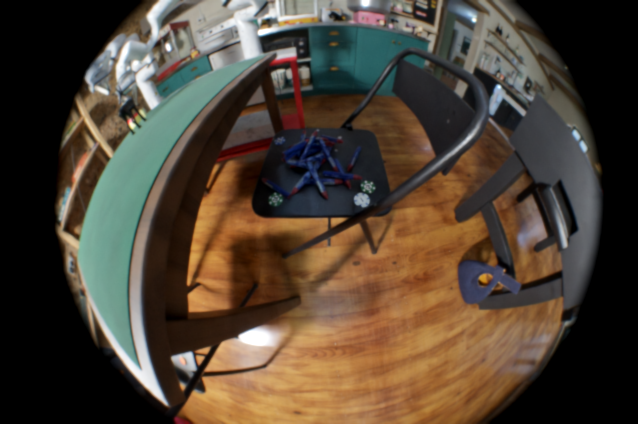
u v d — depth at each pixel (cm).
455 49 242.7
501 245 45.3
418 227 82.2
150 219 6.2
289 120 99.7
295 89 62.1
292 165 44.2
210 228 82.9
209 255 74.1
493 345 32.2
